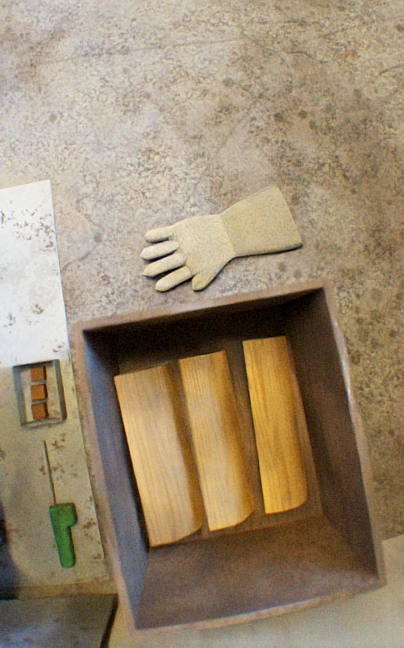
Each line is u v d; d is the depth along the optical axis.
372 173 0.790
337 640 0.439
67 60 0.844
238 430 0.664
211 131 0.807
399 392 0.711
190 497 0.627
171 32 0.855
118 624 0.554
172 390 0.682
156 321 0.587
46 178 0.792
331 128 0.808
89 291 0.749
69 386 0.714
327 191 0.783
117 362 0.712
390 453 0.691
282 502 0.600
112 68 0.838
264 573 0.517
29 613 0.556
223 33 0.854
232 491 0.612
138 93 0.825
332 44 0.849
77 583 0.652
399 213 0.774
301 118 0.813
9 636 0.493
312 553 0.544
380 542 0.447
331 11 0.868
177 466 0.627
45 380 0.713
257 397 0.631
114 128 0.810
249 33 0.854
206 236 0.740
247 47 0.846
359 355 0.724
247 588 0.488
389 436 0.697
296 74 0.833
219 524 0.596
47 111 0.820
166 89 0.827
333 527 0.608
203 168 0.792
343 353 0.490
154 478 0.608
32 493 0.679
